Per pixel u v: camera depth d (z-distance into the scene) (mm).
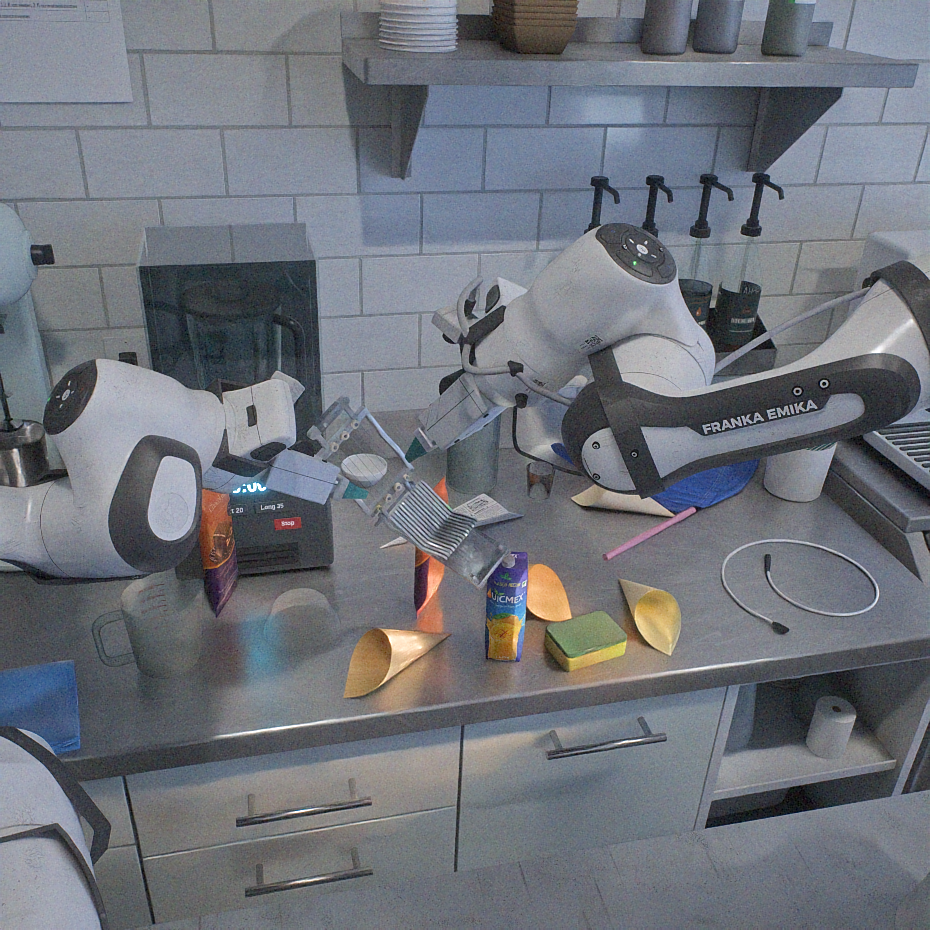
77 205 1384
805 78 1294
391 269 1544
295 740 1129
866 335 643
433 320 873
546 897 1008
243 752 1119
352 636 1266
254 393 850
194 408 811
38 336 1372
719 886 1027
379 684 1175
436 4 1195
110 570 772
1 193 1353
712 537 1510
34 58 1275
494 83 1201
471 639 1269
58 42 1272
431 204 1506
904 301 642
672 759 1338
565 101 1474
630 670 1226
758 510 1587
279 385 847
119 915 1233
